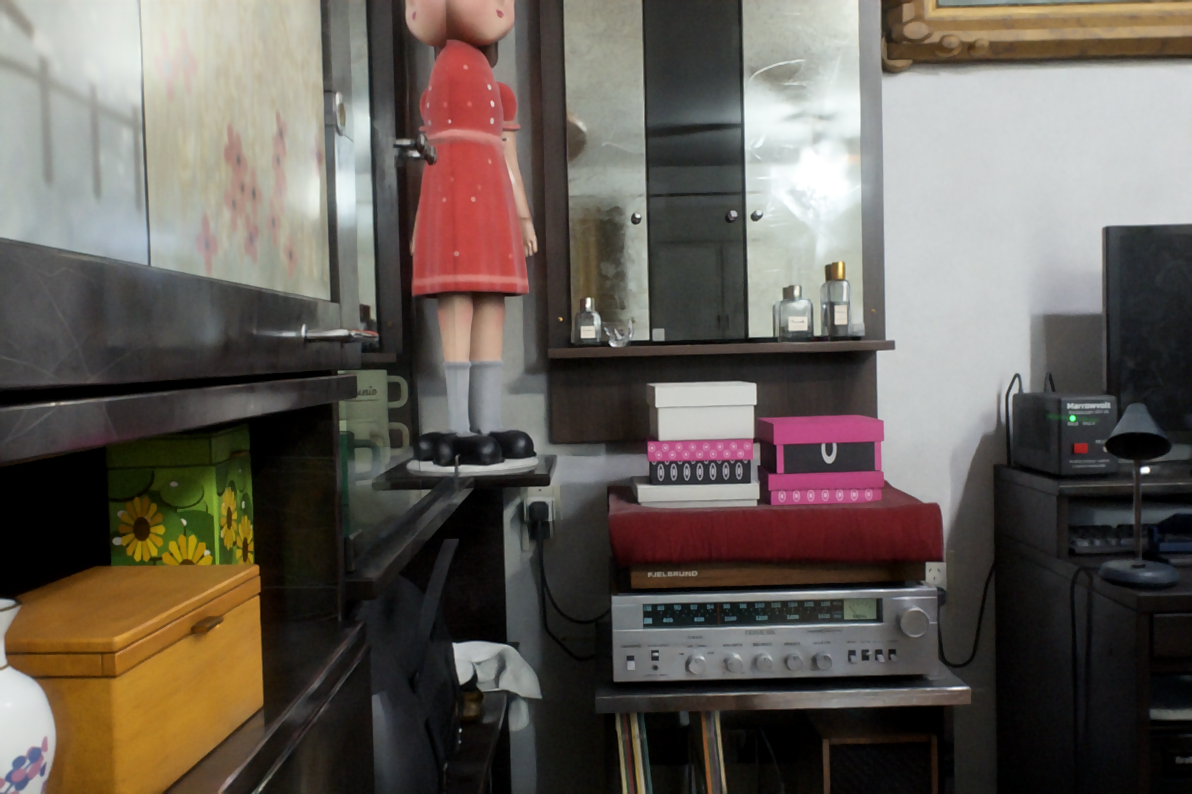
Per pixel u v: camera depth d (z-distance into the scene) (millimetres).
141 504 727
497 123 1792
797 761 1744
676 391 1684
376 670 1091
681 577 1547
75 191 421
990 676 2025
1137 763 1479
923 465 2010
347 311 851
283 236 703
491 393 1840
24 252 370
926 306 1998
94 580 631
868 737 1558
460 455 1638
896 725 1602
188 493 730
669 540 1516
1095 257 1995
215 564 733
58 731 500
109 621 530
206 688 590
